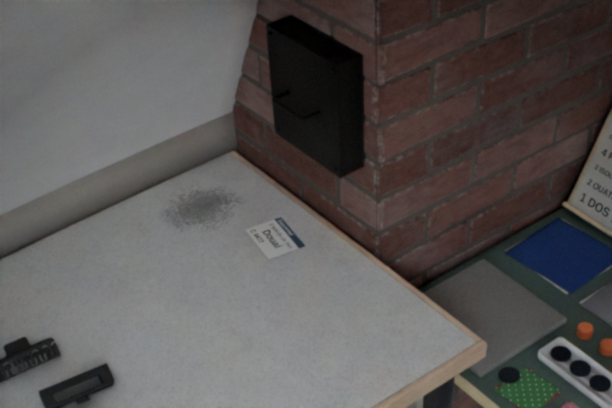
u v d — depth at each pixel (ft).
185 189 5.961
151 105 5.490
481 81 5.236
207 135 6.101
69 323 5.194
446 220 5.764
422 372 4.877
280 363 4.947
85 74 4.861
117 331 5.140
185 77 5.455
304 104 5.070
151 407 4.775
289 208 5.796
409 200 5.435
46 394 4.734
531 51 5.332
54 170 5.441
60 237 5.693
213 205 5.841
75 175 5.625
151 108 5.517
